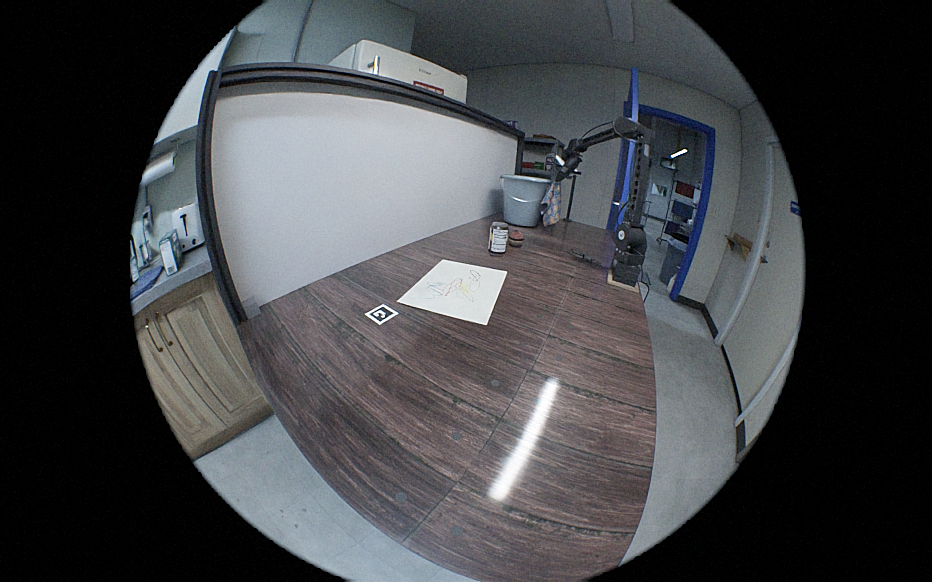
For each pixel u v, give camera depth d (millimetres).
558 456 227
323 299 513
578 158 962
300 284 546
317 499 498
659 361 1327
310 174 485
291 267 511
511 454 236
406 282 624
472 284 637
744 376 768
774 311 601
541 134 2246
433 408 297
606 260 884
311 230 538
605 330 473
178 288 362
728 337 1237
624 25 783
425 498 176
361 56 566
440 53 2049
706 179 1527
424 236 968
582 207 2519
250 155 330
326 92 421
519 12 1093
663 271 2592
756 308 882
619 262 667
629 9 558
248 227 382
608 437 242
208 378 469
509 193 1205
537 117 2405
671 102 1440
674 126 6696
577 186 2467
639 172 579
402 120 671
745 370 787
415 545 115
